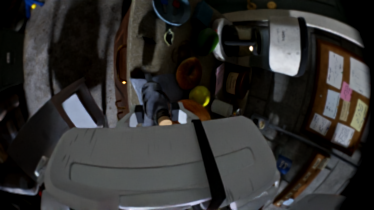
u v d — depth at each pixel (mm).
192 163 67
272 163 57
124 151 68
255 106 524
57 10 355
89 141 69
